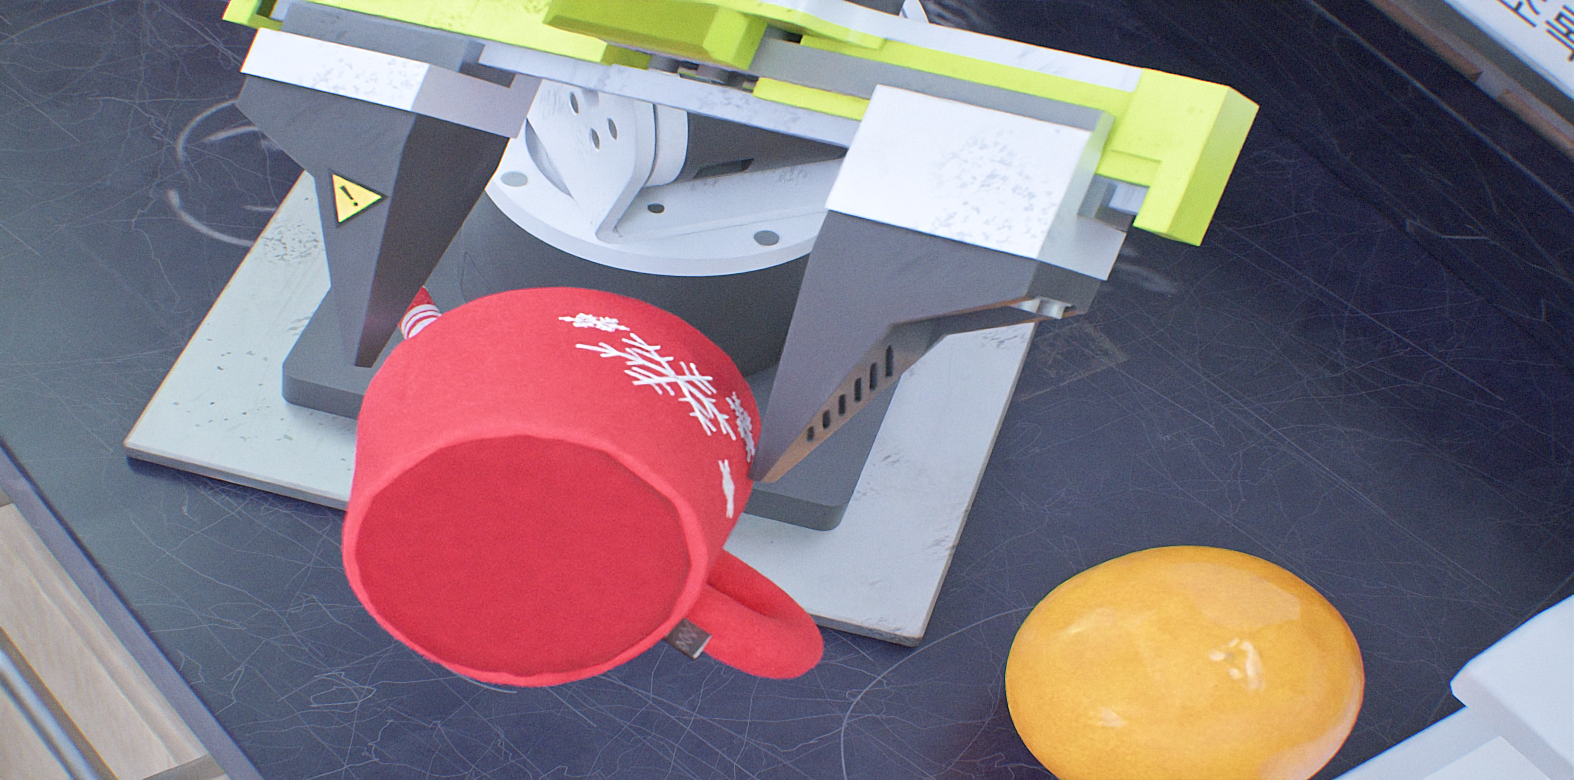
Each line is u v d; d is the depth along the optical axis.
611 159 0.590
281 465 0.667
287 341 0.694
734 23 0.448
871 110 0.448
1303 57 0.786
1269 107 0.812
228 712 0.626
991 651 0.669
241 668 0.635
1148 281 0.763
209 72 0.769
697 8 0.448
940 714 0.654
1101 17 0.839
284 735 0.624
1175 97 0.440
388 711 0.633
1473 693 0.595
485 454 0.403
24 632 0.921
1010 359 0.724
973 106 0.442
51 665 0.910
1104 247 0.465
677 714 0.644
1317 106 0.793
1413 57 0.760
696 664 0.654
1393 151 0.776
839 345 0.456
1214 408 0.734
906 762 0.643
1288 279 0.771
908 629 0.659
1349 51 0.768
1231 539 0.703
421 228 0.501
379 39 0.496
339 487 0.665
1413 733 0.669
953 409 0.709
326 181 0.492
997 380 0.718
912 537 0.679
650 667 0.652
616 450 0.405
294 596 0.651
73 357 0.691
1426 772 0.645
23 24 0.773
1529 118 0.753
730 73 0.485
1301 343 0.755
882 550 0.675
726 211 0.632
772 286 0.649
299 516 0.668
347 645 0.644
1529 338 0.769
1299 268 0.775
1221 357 0.747
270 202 0.738
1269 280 0.770
